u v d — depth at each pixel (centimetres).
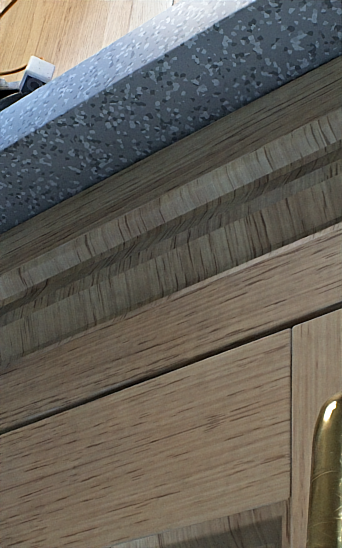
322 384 31.1
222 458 32.1
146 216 44.1
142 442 35.1
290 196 37.9
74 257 46.5
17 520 37.1
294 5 39.9
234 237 39.2
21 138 47.1
